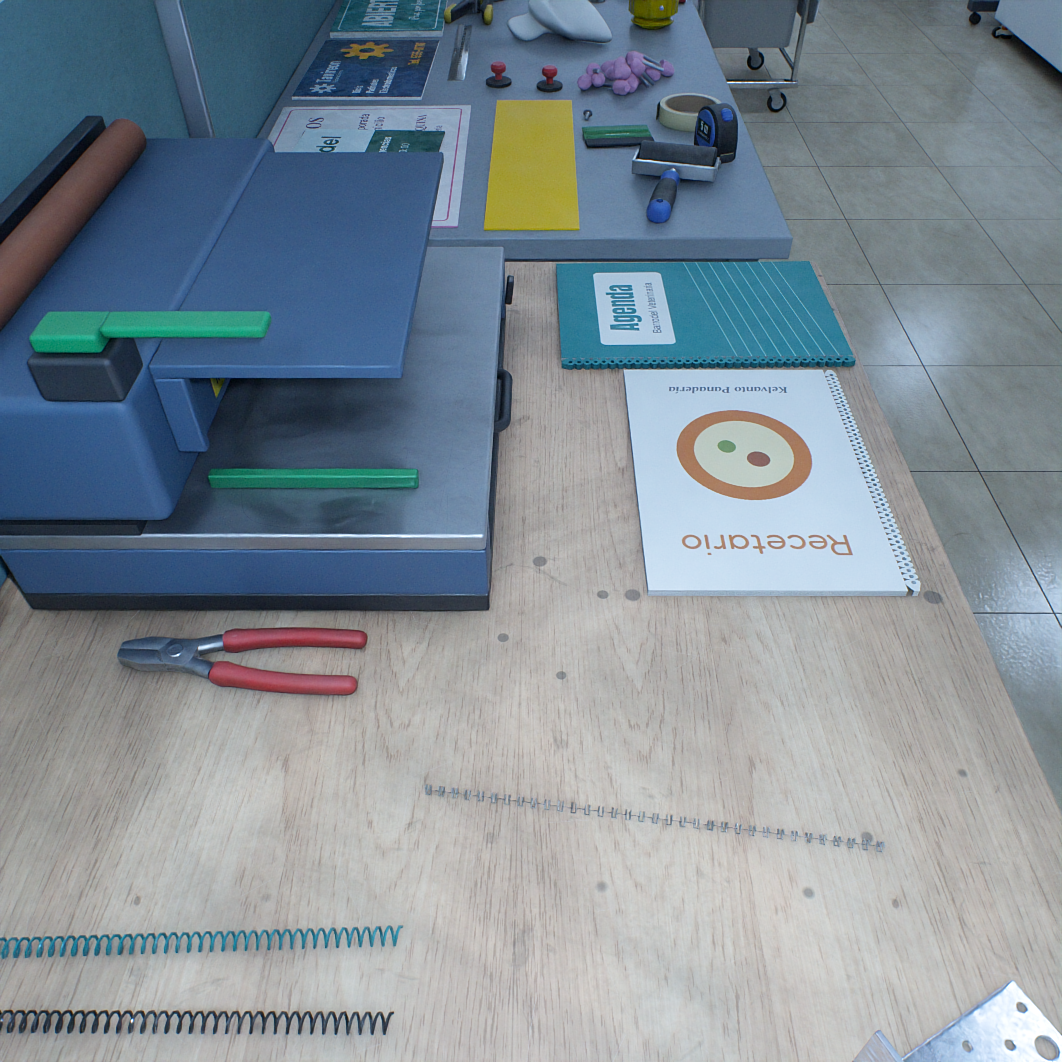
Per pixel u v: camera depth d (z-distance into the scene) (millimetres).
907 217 3158
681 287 1022
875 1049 344
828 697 630
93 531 616
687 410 857
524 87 1507
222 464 673
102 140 749
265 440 693
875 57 4387
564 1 1640
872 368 2499
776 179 3388
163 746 604
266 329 522
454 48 1652
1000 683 638
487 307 831
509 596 699
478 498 645
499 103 1446
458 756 598
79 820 566
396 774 588
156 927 519
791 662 652
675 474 791
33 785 584
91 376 528
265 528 624
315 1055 471
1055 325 2654
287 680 626
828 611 686
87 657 658
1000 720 616
